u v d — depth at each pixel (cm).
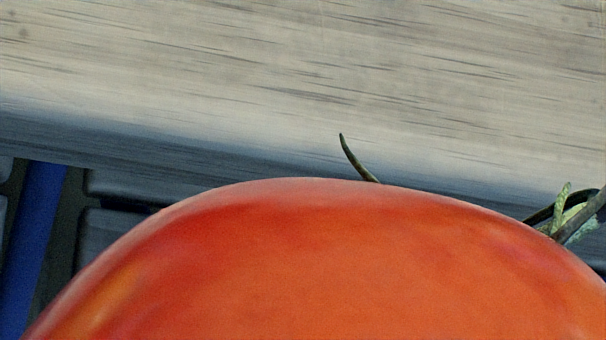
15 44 29.8
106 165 31.8
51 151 31.3
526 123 32.0
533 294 13.7
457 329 13.1
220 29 30.8
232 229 13.8
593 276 14.7
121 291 13.6
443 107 31.6
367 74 31.4
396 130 31.2
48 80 29.8
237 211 14.2
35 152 31.4
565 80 32.4
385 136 31.1
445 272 13.5
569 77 32.4
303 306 13.0
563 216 17.0
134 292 13.5
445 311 13.1
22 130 30.3
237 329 12.8
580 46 32.7
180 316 13.0
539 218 17.4
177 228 14.2
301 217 13.9
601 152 32.2
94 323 13.4
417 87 31.6
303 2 31.4
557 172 31.9
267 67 30.9
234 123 30.5
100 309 13.5
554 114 32.2
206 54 30.7
